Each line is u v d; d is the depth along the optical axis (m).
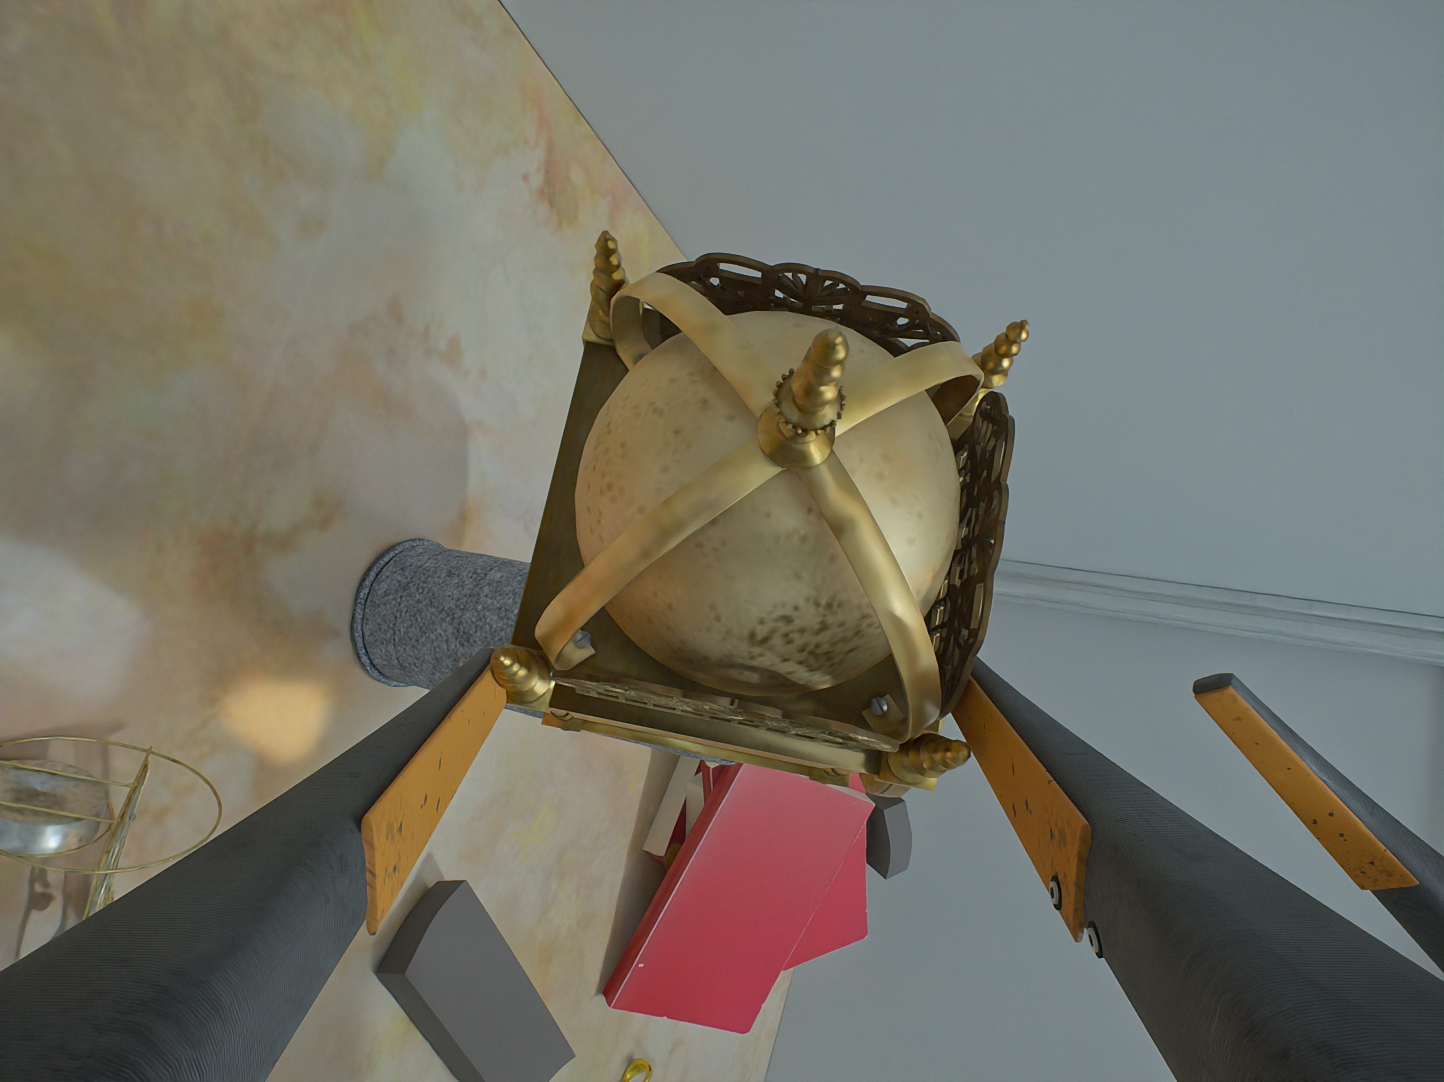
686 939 0.665
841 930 0.747
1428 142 0.411
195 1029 0.077
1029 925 0.864
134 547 0.372
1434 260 0.468
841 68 0.468
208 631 0.401
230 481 0.402
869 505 0.140
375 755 0.125
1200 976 0.085
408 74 0.453
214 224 0.385
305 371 0.425
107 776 0.374
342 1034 0.483
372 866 0.110
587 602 0.144
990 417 0.170
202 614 0.398
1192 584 0.892
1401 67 0.385
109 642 0.369
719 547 0.139
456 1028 0.514
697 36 0.476
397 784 0.119
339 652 0.456
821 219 0.575
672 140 0.550
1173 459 0.704
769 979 0.707
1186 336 0.574
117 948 0.083
